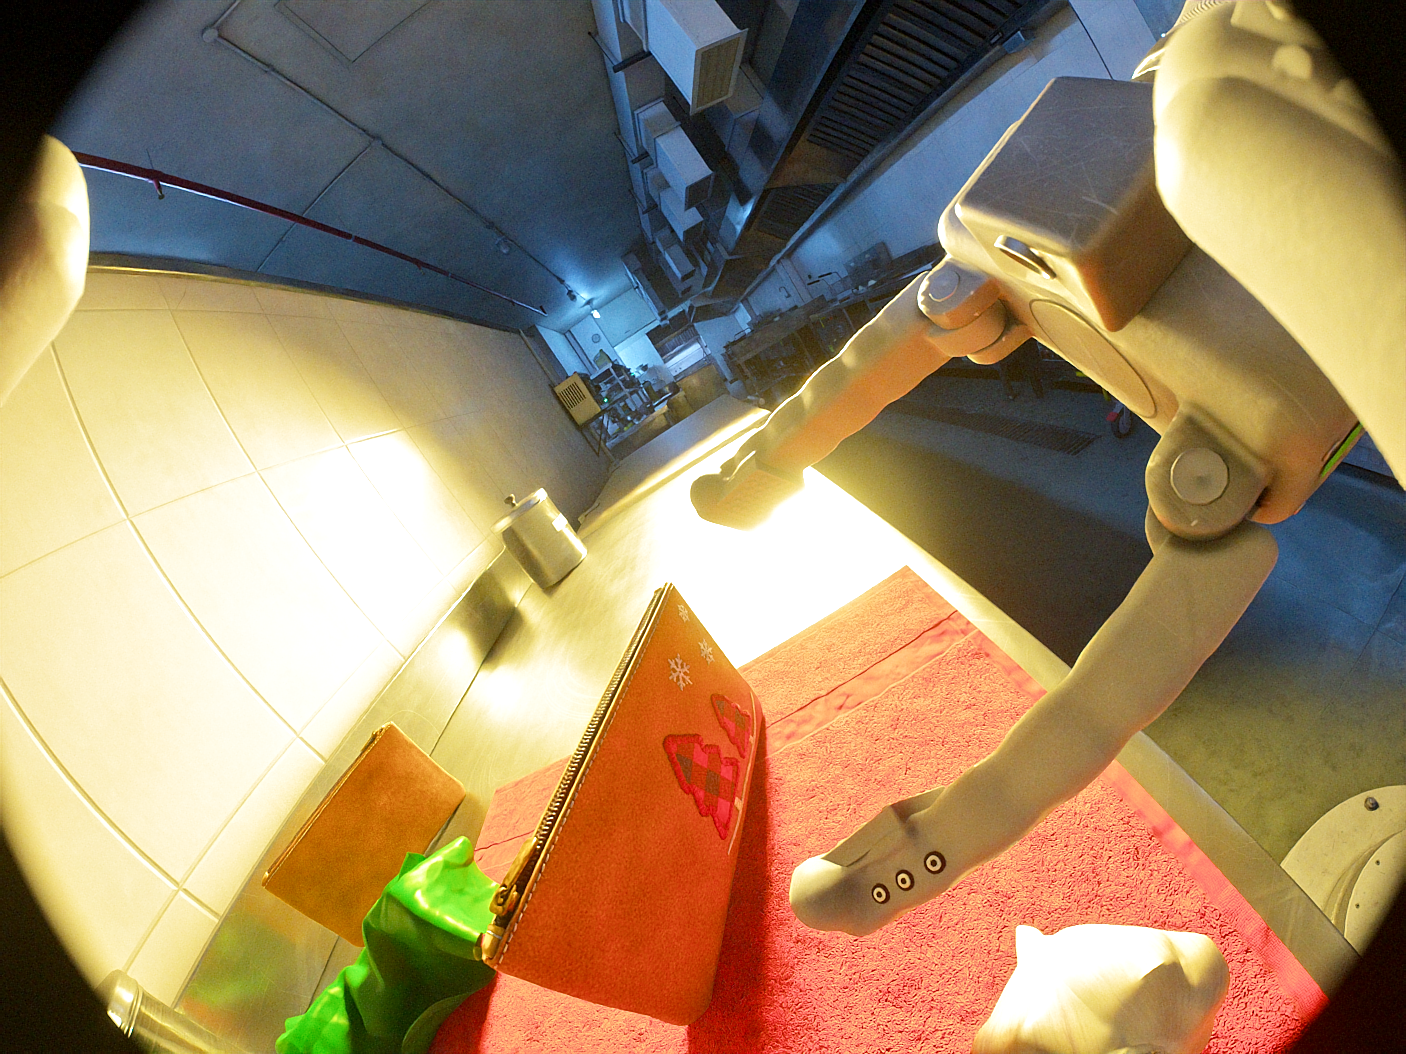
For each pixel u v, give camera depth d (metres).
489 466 1.064
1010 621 0.201
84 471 0.188
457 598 0.708
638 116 2.629
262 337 0.490
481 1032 0.127
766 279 7.163
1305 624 0.486
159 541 0.260
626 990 0.098
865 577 0.308
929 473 2.073
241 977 0.129
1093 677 0.056
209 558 0.314
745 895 0.155
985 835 0.061
